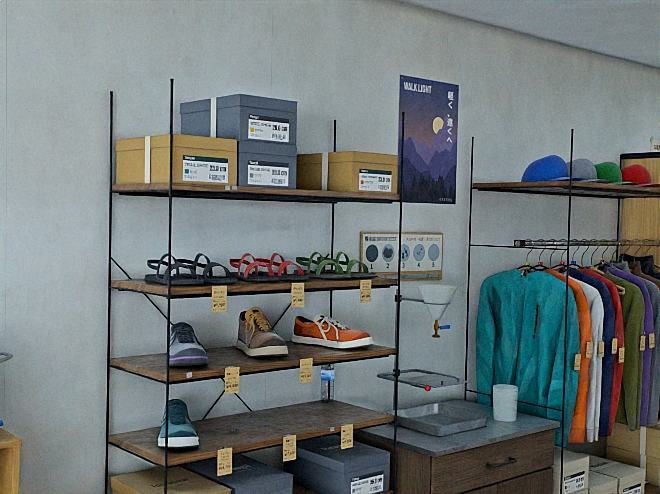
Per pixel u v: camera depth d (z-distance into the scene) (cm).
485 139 376.4
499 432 312.2
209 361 257.3
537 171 348.4
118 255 262.2
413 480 293.1
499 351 367.3
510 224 391.0
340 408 302.7
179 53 273.3
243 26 289.1
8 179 239.3
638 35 390.8
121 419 265.4
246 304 294.8
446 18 356.1
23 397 244.8
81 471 257.5
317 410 298.8
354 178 276.7
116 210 261.2
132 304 266.1
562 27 377.1
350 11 320.7
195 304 281.2
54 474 252.0
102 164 257.5
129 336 265.9
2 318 239.9
